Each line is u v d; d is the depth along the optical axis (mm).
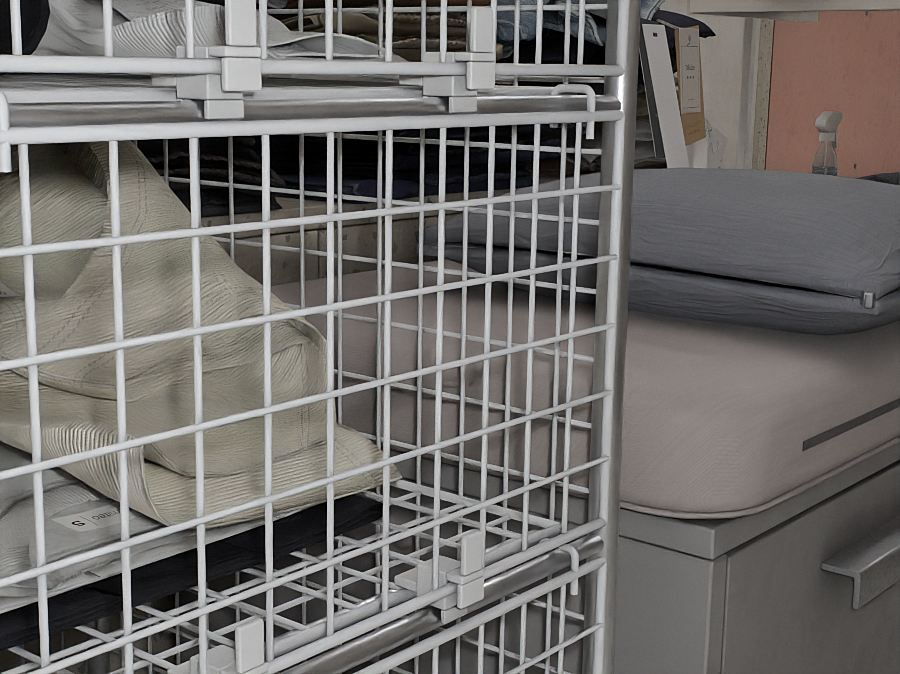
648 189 985
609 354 663
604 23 1451
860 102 4702
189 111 454
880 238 891
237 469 642
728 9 2967
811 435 795
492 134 571
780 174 1046
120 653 995
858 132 4724
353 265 1207
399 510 892
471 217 1028
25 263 408
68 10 597
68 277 779
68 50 637
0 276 769
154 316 747
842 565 859
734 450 742
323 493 659
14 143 397
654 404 749
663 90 1481
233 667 497
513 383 806
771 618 816
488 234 579
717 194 960
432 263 1200
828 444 816
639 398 757
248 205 1087
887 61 4829
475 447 827
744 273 884
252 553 642
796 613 844
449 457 764
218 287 751
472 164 1299
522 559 627
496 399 811
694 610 758
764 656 816
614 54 650
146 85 539
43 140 403
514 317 941
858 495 895
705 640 757
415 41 1288
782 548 815
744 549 776
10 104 406
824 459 814
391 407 867
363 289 1047
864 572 852
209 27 551
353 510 684
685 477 744
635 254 934
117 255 432
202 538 477
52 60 402
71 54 644
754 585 792
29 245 407
